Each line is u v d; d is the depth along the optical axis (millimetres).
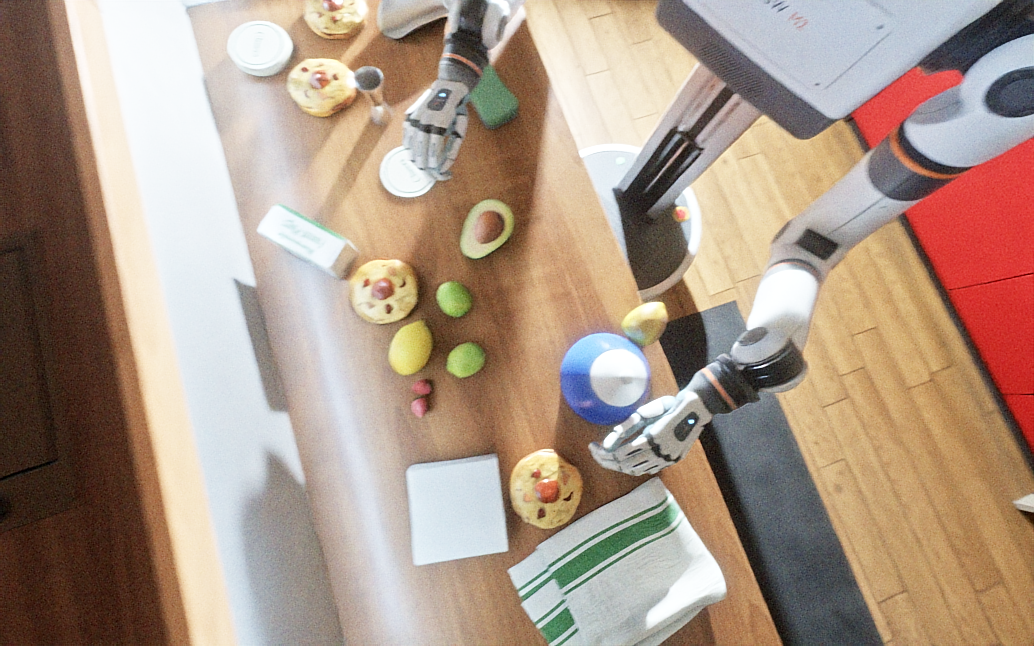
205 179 607
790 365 485
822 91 493
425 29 754
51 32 402
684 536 605
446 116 569
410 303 639
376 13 754
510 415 637
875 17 408
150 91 540
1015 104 394
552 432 636
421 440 623
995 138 425
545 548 601
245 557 431
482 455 624
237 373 526
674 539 603
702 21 532
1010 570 1414
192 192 561
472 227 645
